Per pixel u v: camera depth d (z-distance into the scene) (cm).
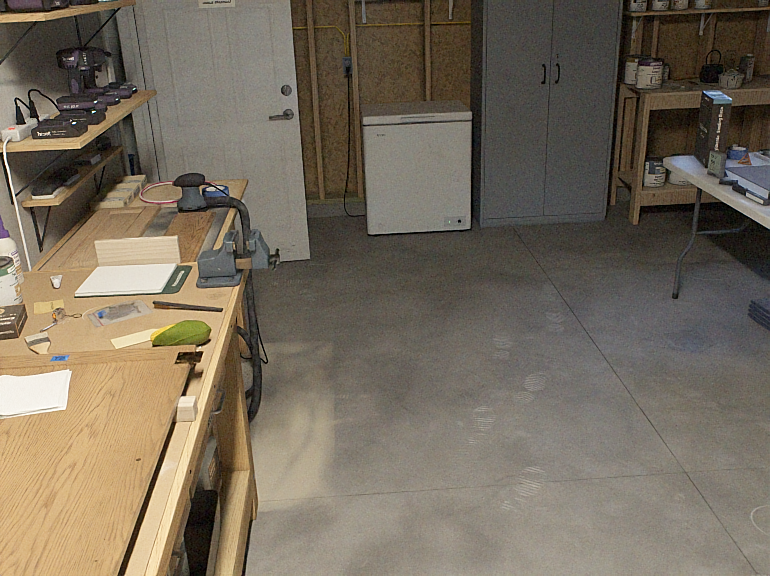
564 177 524.8
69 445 136.4
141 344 184.5
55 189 255.1
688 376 336.1
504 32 485.3
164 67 431.2
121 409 147.2
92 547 111.0
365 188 512.1
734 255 468.7
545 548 241.0
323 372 351.9
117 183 345.8
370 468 283.0
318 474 280.8
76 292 213.1
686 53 556.5
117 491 122.9
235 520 227.7
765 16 540.8
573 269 457.4
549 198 530.1
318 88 550.6
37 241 260.3
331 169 574.2
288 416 318.2
